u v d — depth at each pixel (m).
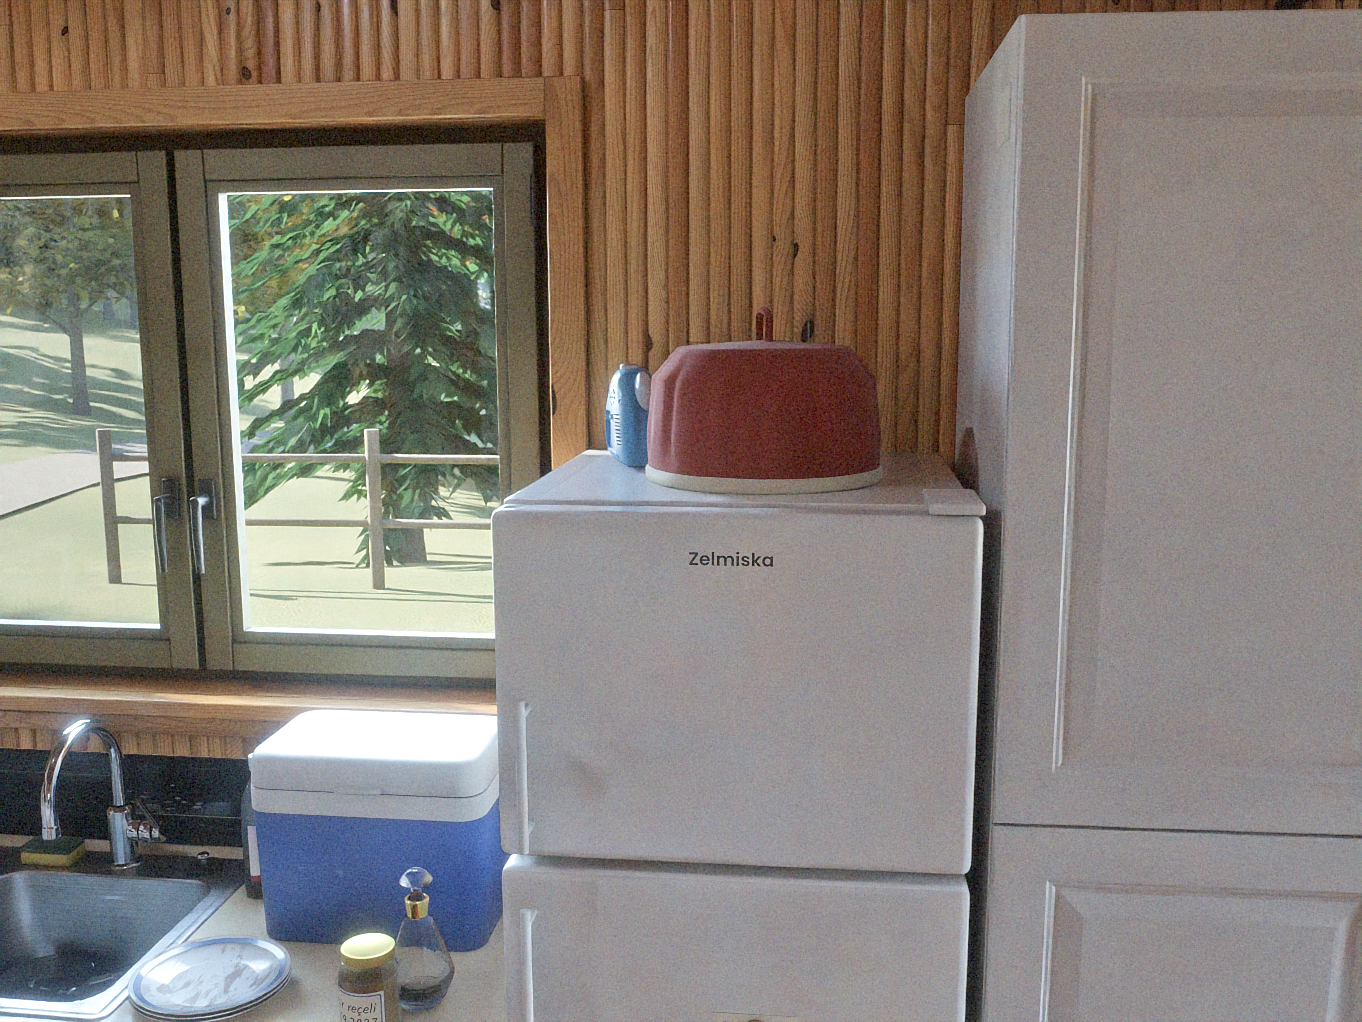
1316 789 1.399
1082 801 1.431
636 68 1.923
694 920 1.483
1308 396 1.336
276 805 1.833
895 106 1.890
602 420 2.015
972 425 1.721
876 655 1.408
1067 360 1.357
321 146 2.037
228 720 2.151
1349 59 1.278
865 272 1.933
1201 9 1.821
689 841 1.468
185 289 2.099
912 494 1.517
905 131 1.895
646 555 1.419
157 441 2.147
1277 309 1.325
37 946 2.112
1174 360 1.345
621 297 1.981
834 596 1.403
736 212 1.941
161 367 2.125
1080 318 1.353
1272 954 1.436
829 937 1.467
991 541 1.499
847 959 1.469
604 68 1.933
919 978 1.463
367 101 1.958
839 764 1.433
